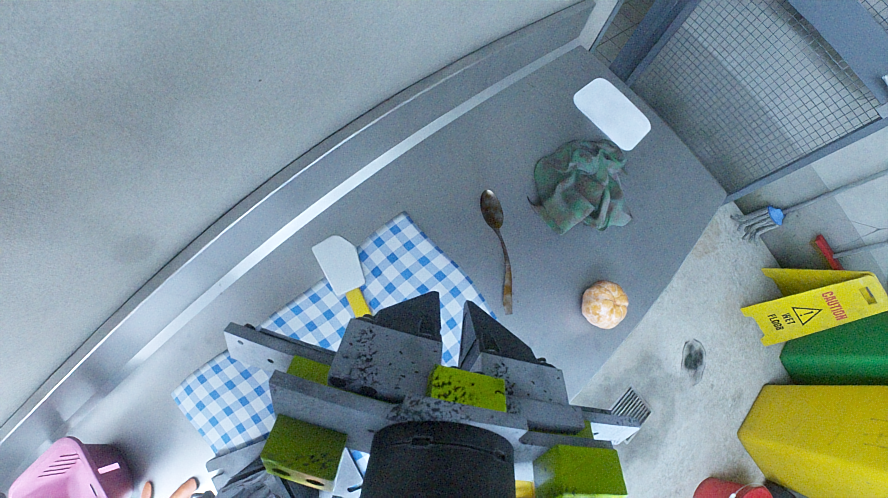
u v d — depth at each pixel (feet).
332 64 0.971
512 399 0.406
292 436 0.363
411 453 0.310
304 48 0.841
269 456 0.334
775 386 3.919
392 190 1.581
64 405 1.046
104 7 0.401
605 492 0.309
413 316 0.527
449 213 1.569
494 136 1.695
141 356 1.276
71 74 0.438
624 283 1.538
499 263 1.524
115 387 1.240
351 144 1.324
